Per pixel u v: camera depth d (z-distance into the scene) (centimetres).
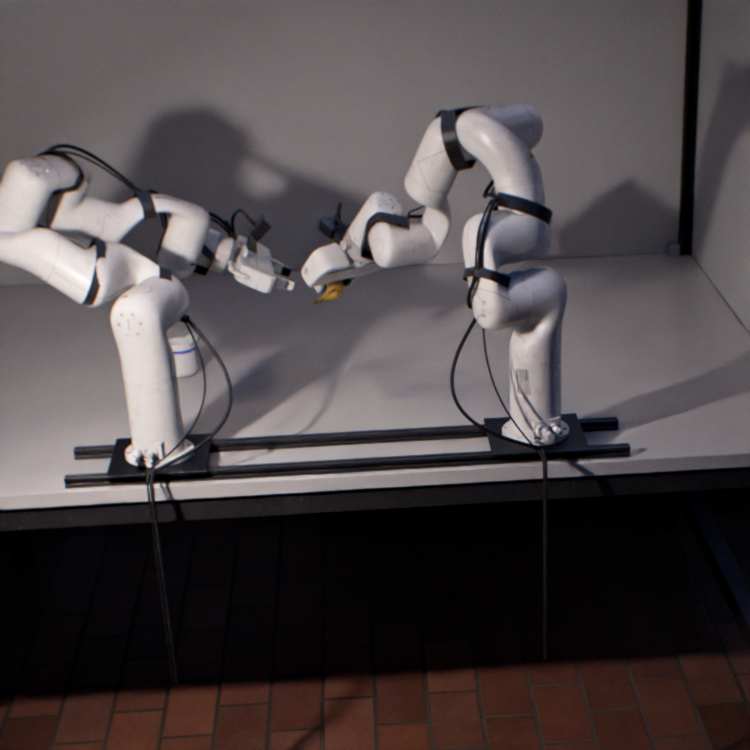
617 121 393.6
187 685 375.1
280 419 316.1
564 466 293.9
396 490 294.4
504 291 279.0
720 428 306.5
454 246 404.9
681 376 331.7
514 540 438.6
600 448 294.2
